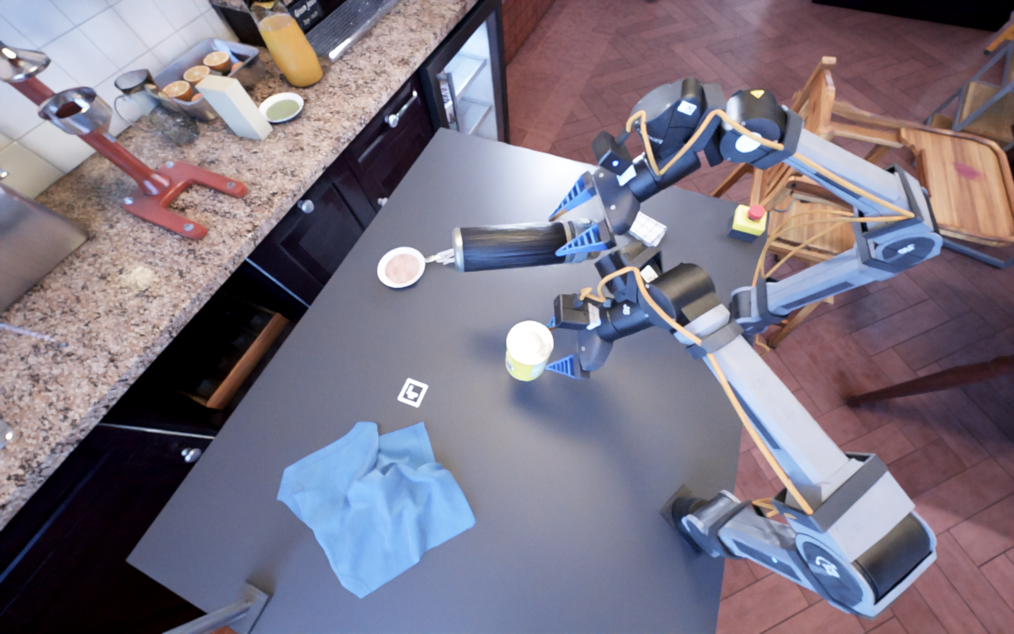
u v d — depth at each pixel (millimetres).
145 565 664
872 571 278
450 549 660
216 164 915
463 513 679
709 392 771
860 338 1612
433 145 1139
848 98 2329
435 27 1167
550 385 789
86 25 862
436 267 935
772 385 325
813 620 1189
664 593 622
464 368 812
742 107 375
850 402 1460
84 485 714
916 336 1608
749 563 1262
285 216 919
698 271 357
